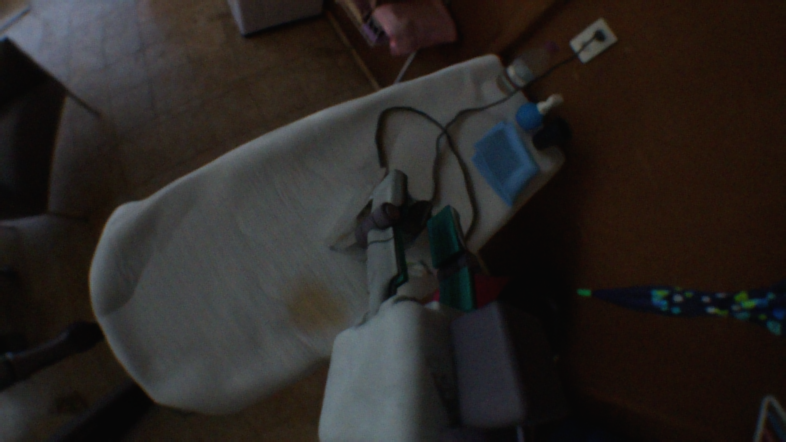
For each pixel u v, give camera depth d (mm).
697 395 417
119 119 1090
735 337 315
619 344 748
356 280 438
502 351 55
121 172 1035
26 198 540
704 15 262
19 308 608
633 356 690
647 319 613
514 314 66
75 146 959
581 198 752
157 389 273
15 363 178
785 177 194
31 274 695
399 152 534
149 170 1093
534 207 962
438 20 819
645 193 542
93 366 712
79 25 1091
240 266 387
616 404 782
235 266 385
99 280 288
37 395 499
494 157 600
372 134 527
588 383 971
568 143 722
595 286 803
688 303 277
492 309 66
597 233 735
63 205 867
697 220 416
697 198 406
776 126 196
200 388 298
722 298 221
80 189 926
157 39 1274
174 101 1225
